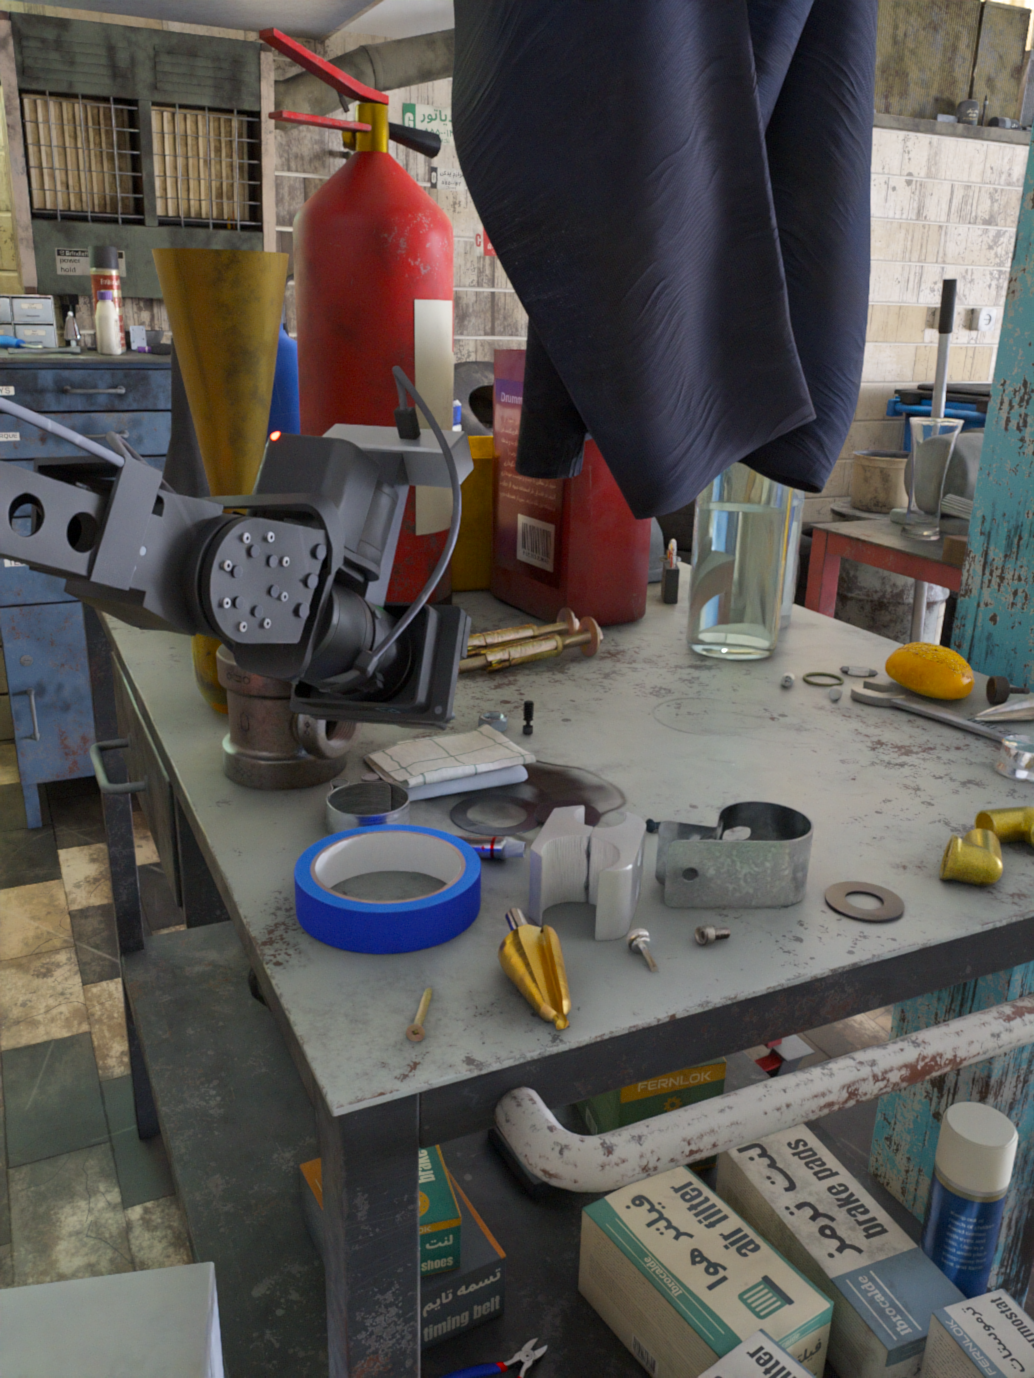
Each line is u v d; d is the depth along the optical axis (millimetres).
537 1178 1181
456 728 850
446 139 3249
